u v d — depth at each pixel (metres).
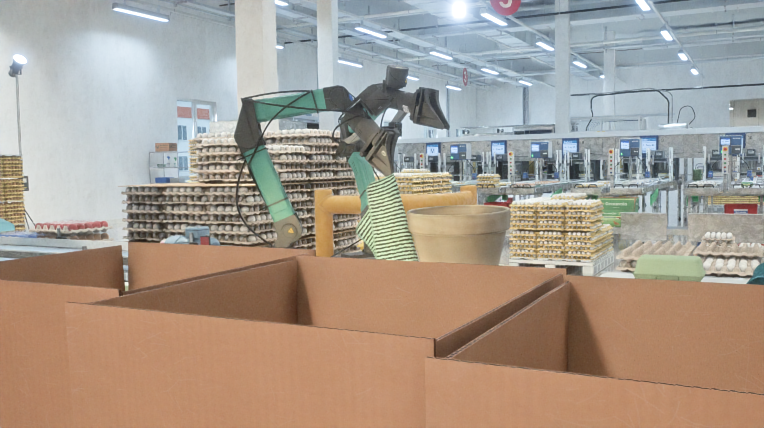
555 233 7.863
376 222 1.870
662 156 13.287
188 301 0.719
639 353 0.671
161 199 4.057
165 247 1.063
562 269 0.743
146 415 0.568
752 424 0.335
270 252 0.981
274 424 0.512
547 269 0.749
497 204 11.190
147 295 0.670
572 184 12.887
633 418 0.358
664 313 0.661
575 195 8.363
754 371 0.629
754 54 31.540
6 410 0.739
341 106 1.890
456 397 0.400
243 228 3.780
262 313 0.826
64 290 0.688
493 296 0.777
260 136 1.891
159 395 0.560
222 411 0.532
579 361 0.695
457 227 1.669
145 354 0.562
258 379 0.514
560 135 14.866
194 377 0.541
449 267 0.798
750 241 9.183
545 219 7.892
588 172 14.152
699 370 0.648
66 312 0.599
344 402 0.484
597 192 10.329
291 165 4.155
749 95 31.721
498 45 27.905
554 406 0.375
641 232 9.763
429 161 15.354
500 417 0.389
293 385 0.501
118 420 0.583
